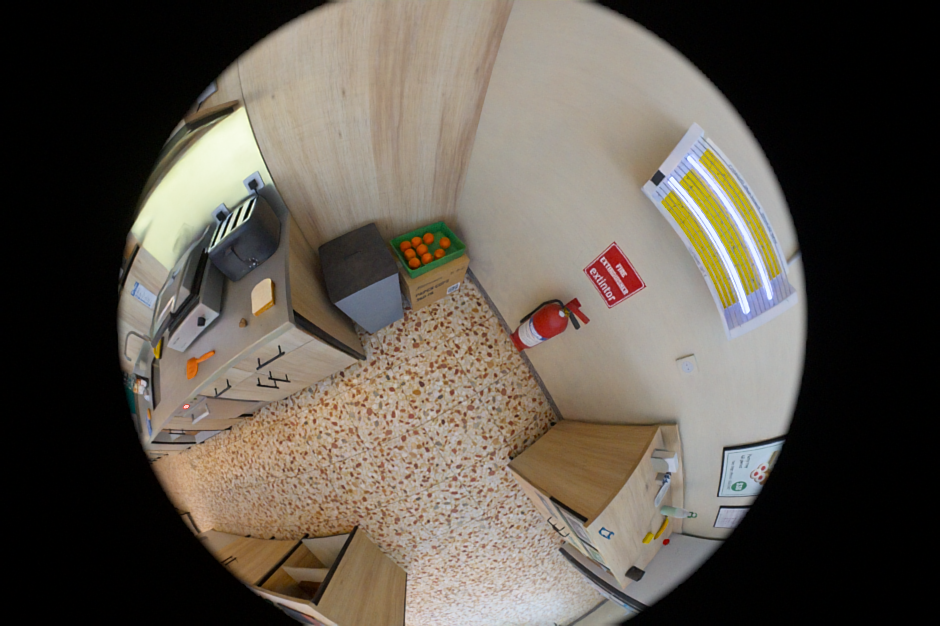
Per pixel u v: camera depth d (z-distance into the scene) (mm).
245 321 368
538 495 680
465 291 1593
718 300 176
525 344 1055
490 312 1560
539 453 964
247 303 401
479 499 993
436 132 656
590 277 670
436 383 1286
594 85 192
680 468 311
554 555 735
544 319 825
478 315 1532
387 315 1216
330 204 720
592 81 184
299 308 521
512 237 979
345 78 223
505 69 338
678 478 304
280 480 706
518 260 1027
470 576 616
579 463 658
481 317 1530
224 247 282
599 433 766
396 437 1097
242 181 285
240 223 302
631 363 609
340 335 895
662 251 359
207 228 252
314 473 839
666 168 174
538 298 1021
